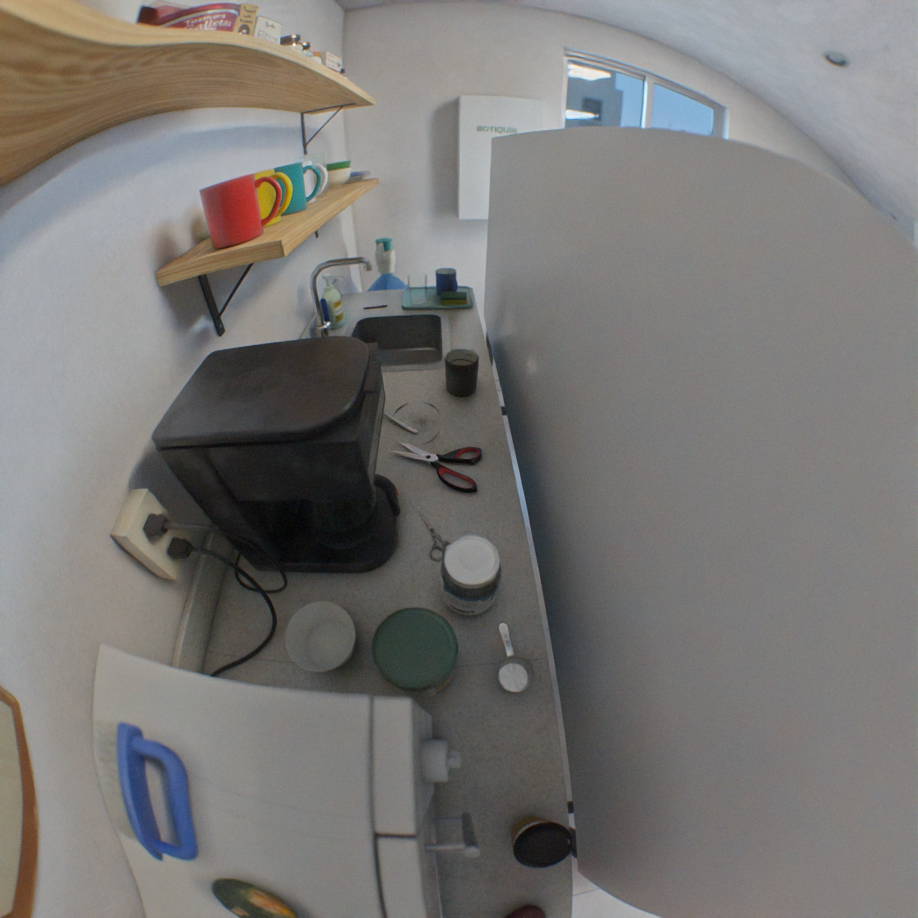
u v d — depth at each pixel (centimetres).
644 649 31.1
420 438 78.8
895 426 7.7
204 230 46.9
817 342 12.5
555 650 61.2
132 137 19.5
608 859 25.4
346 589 55.3
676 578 27.0
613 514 40.0
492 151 99.1
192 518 49.7
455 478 71.4
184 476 36.8
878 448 9.0
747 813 10.2
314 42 57.6
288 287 87.9
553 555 64.2
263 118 53.7
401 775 19.6
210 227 35.8
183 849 8.5
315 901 9.9
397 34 80.7
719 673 19.7
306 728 21.2
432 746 25.3
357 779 19.0
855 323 9.4
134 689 20.2
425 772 23.4
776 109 69.8
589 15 60.8
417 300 128.0
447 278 123.9
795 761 9.1
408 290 135.2
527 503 85.0
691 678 22.9
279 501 53.2
